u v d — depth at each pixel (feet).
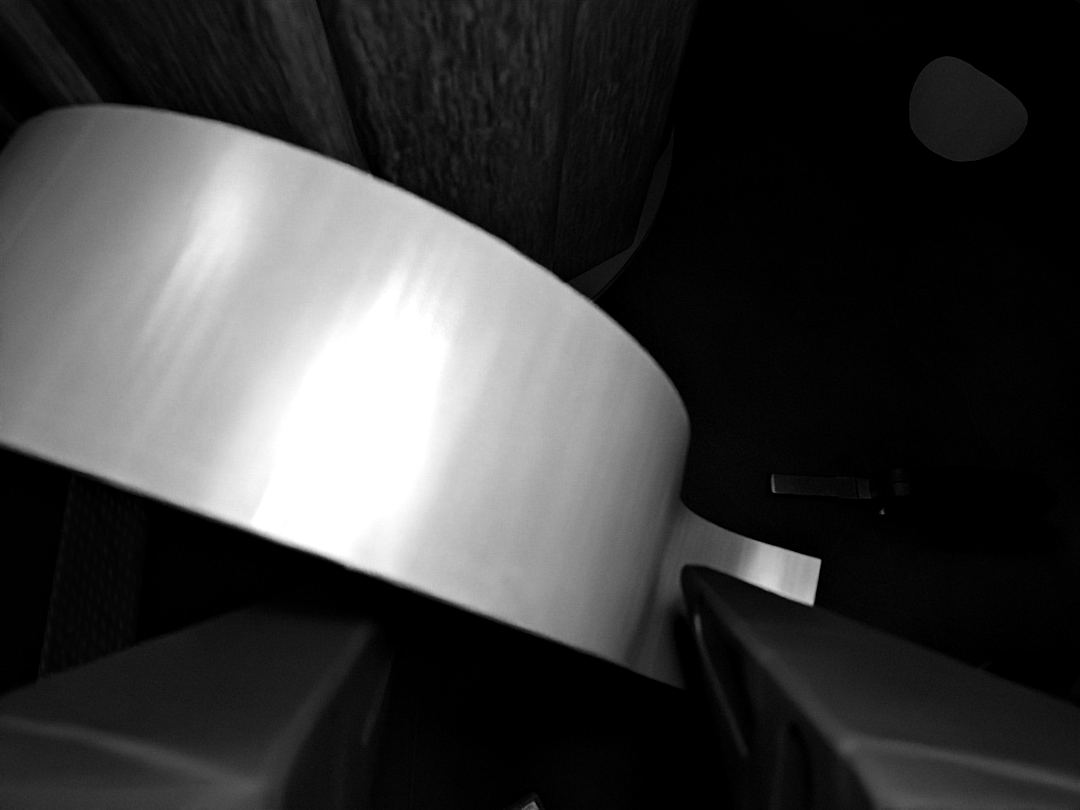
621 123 0.783
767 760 0.227
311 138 0.559
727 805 0.870
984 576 0.980
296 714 0.180
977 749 0.176
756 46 1.293
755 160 1.206
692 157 1.203
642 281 1.117
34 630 0.905
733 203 1.174
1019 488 0.905
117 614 0.912
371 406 0.207
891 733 0.182
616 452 0.263
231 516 0.188
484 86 0.583
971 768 0.167
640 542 0.287
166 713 0.178
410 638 0.920
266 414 0.197
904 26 1.324
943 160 1.165
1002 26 0.911
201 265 0.207
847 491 0.946
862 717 0.190
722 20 1.311
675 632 0.474
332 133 0.561
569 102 0.698
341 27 0.515
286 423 0.198
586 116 0.734
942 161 1.168
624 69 0.703
